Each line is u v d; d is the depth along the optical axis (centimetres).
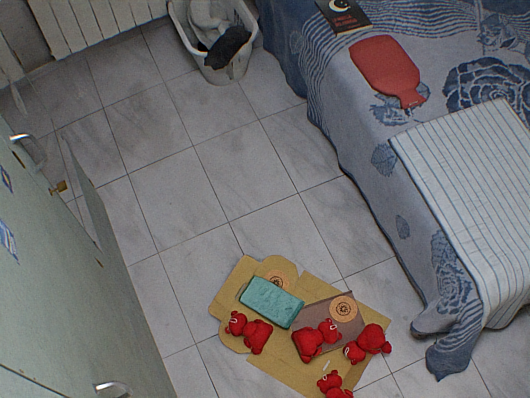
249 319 222.3
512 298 182.5
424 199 182.5
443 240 181.1
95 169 243.8
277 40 237.5
